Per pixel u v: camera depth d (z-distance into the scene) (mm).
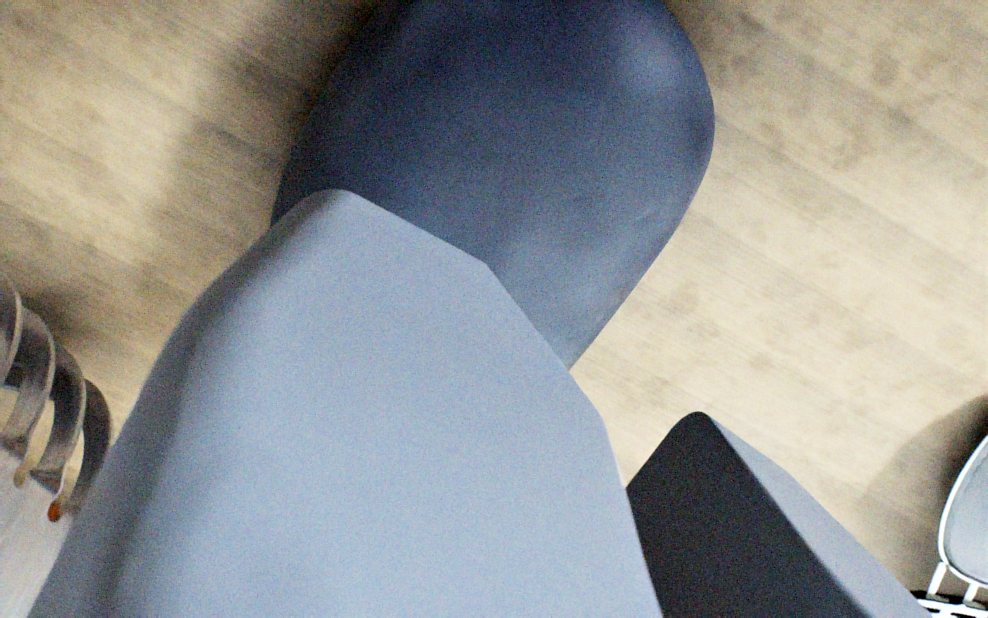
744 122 145
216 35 157
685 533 88
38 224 202
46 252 208
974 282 156
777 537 76
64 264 209
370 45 130
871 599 72
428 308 62
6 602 184
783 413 188
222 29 156
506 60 121
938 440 183
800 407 186
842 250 157
